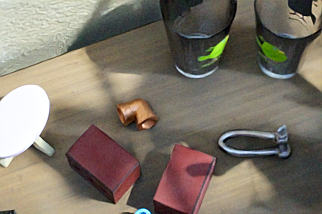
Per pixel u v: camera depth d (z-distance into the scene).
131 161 1.086
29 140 1.093
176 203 1.065
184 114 1.159
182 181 1.075
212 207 1.115
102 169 1.082
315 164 1.131
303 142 1.142
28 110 1.106
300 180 1.124
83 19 1.179
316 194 1.117
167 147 1.144
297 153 1.137
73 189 1.128
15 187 1.131
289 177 1.126
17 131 1.098
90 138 1.097
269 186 1.123
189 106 1.163
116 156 1.088
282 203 1.114
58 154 1.145
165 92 1.171
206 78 1.176
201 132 1.150
